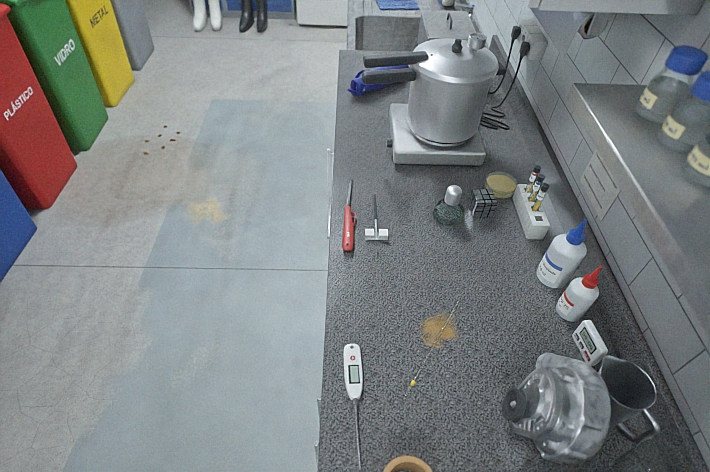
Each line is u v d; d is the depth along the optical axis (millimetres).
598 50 1079
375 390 882
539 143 1351
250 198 2539
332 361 921
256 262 2230
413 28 2294
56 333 1934
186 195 2540
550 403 730
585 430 703
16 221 2174
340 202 1240
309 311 2048
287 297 2096
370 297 1030
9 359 1848
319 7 3917
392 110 1450
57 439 1645
